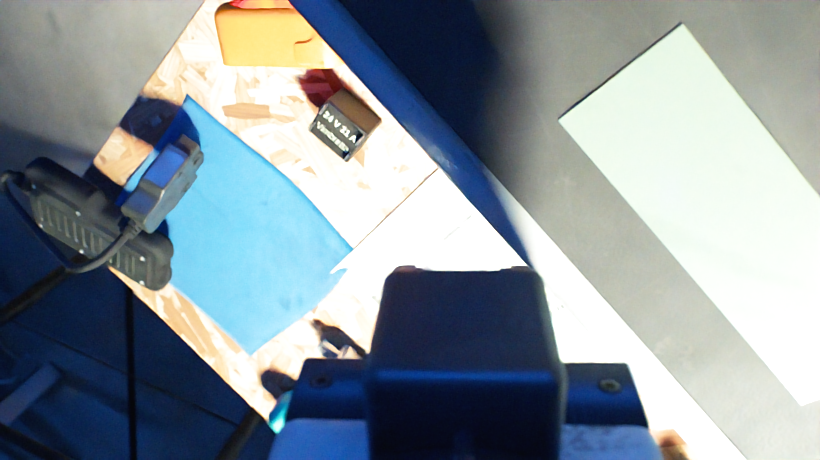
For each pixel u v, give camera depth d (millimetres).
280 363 581
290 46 368
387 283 129
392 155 446
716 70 146
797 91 143
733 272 167
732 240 163
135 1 1406
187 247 550
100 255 449
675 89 151
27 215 525
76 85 1569
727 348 178
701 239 165
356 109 425
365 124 421
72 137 1652
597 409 127
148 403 2086
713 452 197
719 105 149
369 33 169
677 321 179
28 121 1676
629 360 191
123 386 2087
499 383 102
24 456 2522
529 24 155
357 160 457
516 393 102
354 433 122
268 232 514
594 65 154
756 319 170
